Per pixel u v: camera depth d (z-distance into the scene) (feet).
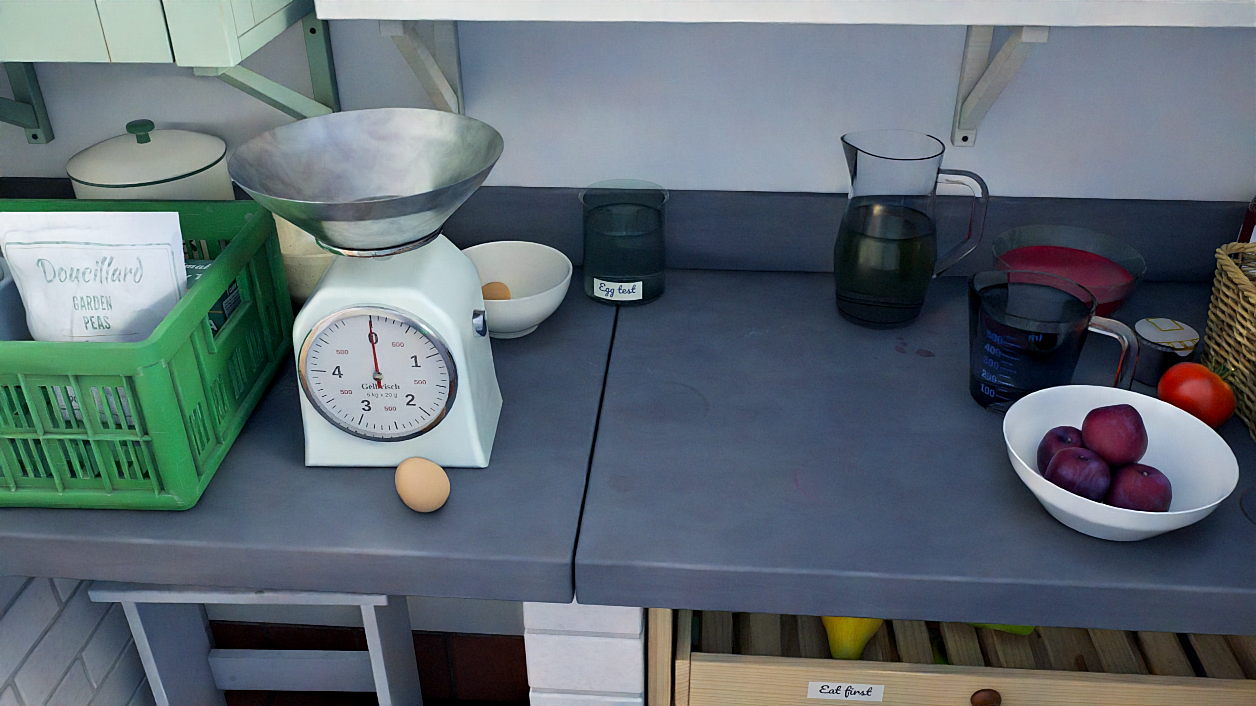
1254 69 3.817
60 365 2.757
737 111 4.048
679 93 4.030
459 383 3.023
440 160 3.135
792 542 2.891
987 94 3.599
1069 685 3.200
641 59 3.975
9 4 2.881
